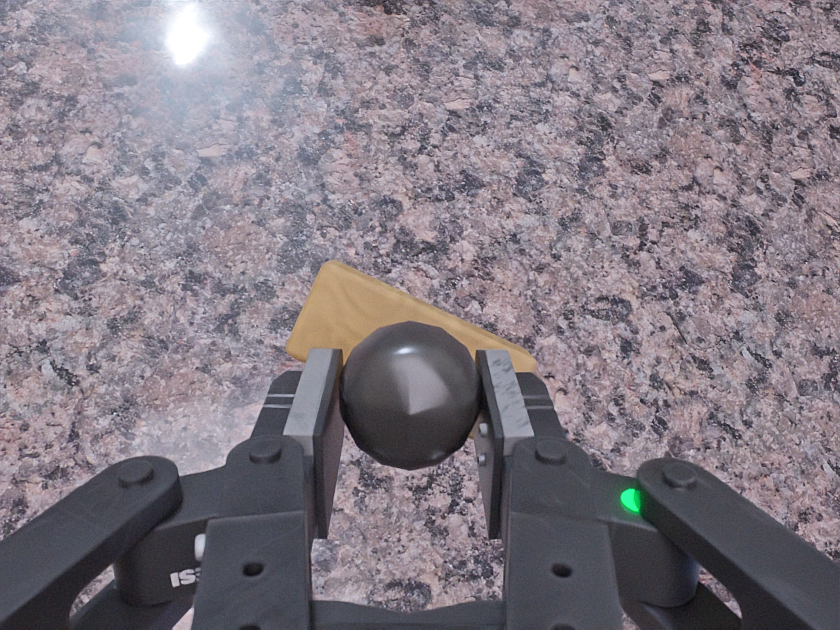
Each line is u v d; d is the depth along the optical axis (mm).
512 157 553
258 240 489
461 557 440
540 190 547
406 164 533
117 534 90
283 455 106
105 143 493
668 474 100
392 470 451
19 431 418
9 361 431
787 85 638
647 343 518
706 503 96
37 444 417
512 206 537
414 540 439
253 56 541
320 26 563
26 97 494
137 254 469
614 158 572
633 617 106
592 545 81
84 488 97
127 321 453
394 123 544
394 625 77
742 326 539
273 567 77
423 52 573
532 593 73
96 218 473
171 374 446
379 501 443
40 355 435
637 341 517
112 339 447
